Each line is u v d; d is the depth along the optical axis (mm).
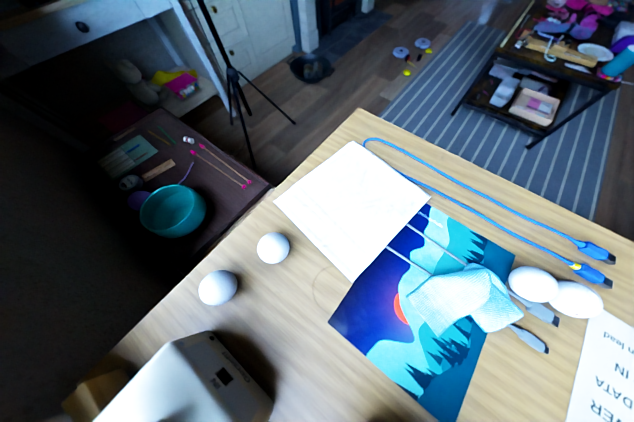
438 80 1637
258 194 639
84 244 451
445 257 269
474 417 200
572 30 1071
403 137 364
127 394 156
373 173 325
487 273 239
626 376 213
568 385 210
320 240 279
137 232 704
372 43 1896
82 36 755
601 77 923
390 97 1555
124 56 1197
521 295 232
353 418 200
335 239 279
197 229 582
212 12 1160
